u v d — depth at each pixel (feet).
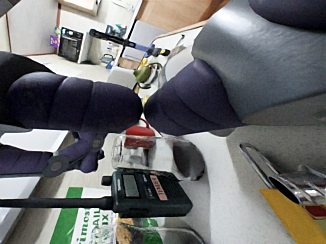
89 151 0.384
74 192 0.798
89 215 0.688
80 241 0.588
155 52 1.758
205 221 0.502
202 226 0.505
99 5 5.239
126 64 5.198
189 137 0.731
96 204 0.490
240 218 0.412
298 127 0.368
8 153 0.290
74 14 5.381
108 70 6.172
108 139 1.590
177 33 1.439
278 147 0.391
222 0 4.174
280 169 0.371
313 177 0.255
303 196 0.241
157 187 0.611
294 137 0.368
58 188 0.942
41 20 4.501
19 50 4.023
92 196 0.790
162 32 4.400
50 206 0.450
